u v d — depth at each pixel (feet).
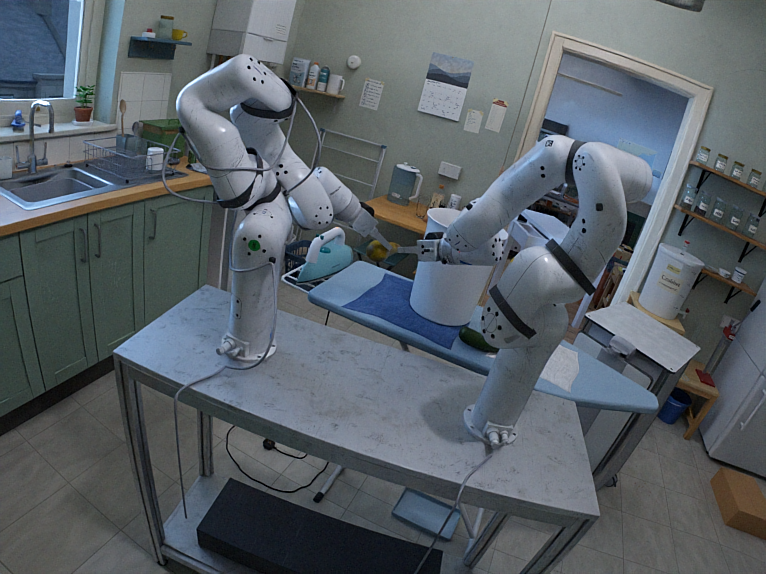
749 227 7.348
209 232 7.249
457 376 3.445
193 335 3.068
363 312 4.184
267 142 2.898
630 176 2.103
